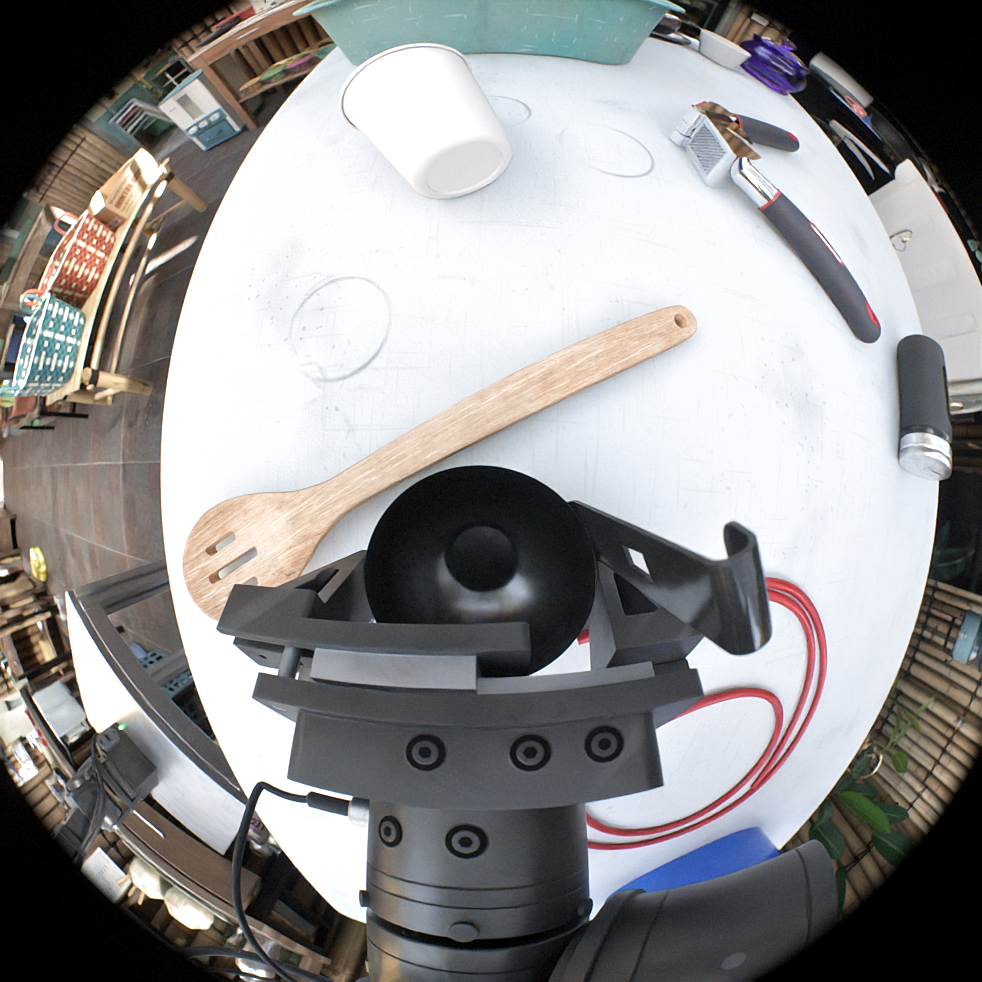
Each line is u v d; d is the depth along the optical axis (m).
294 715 0.070
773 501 0.152
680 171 0.136
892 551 0.153
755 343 0.146
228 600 0.083
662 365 0.148
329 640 0.075
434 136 0.091
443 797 0.051
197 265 0.146
